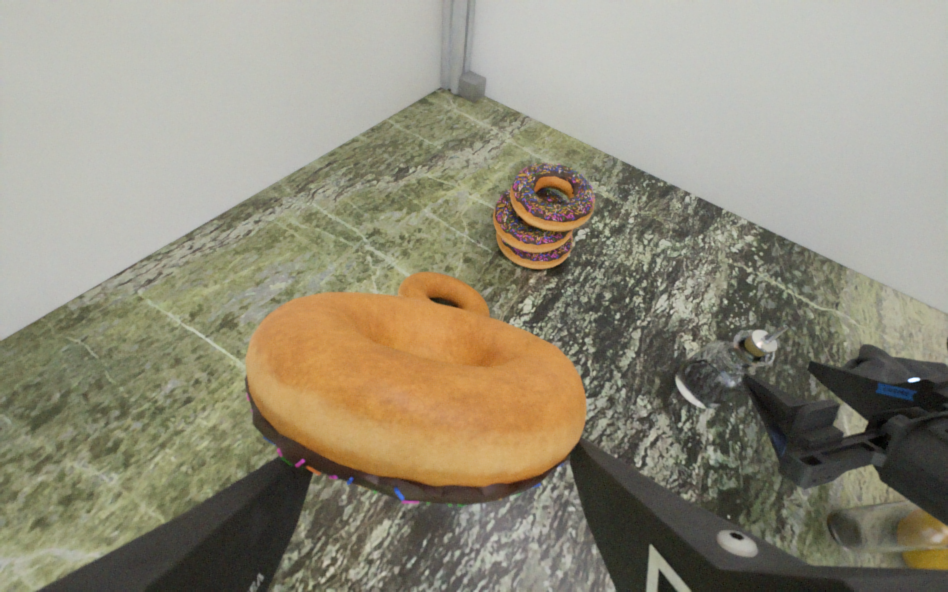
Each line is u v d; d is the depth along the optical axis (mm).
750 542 68
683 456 399
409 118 697
